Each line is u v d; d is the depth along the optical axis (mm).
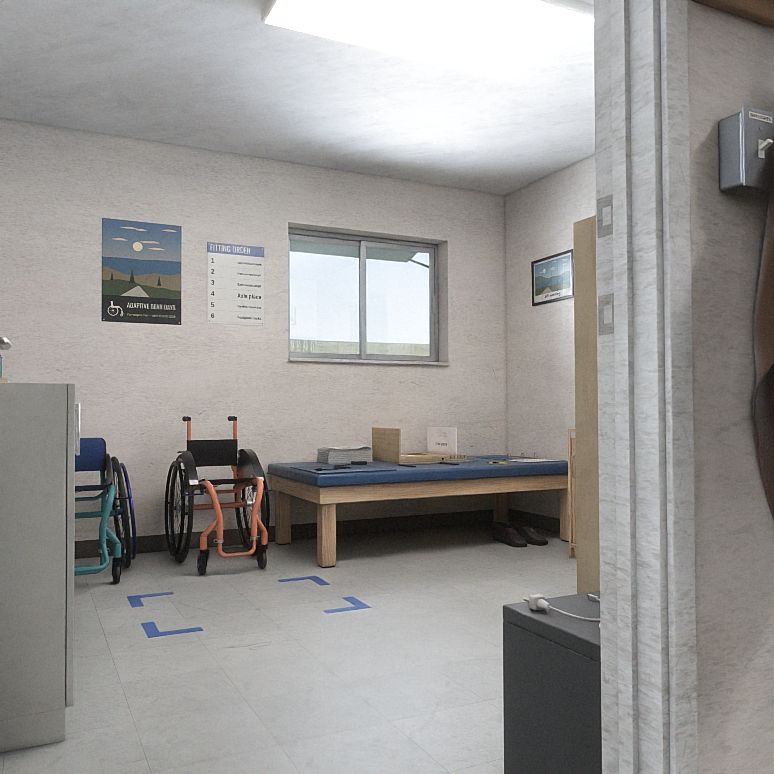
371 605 3080
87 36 3117
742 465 1084
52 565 1821
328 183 4819
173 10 2918
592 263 1846
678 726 998
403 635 2667
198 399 4413
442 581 3508
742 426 1085
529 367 5163
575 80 3553
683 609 1007
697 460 1042
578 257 1893
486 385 5336
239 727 1896
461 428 5233
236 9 2913
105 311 4188
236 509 4398
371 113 3936
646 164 1032
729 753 1058
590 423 1849
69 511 1842
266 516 3958
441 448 4841
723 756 1052
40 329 4039
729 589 1065
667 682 1007
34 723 1795
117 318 4216
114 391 4203
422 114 3952
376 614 2944
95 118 3986
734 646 1067
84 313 4141
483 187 5250
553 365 4926
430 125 4105
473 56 3216
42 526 1813
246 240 4566
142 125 4086
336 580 3539
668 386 1010
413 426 5061
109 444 4184
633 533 1044
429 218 5154
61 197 4101
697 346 1047
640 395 1040
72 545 1843
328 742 1807
